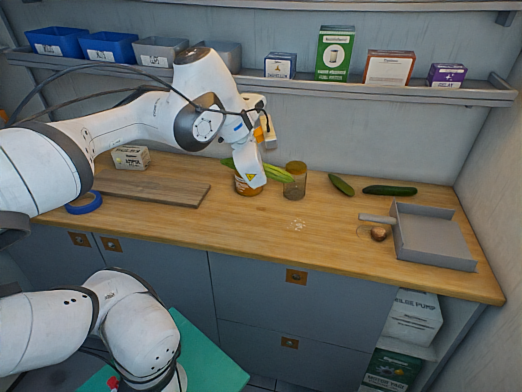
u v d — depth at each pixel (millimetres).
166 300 1248
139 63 1056
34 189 377
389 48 1018
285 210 1116
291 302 1077
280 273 998
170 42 1127
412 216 1089
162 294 1227
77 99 506
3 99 1444
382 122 1159
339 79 965
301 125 1233
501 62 984
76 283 1310
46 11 1199
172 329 584
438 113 1102
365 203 1154
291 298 1063
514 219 855
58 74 378
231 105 589
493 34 948
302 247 972
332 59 936
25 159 370
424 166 1227
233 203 1146
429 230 1034
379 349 1255
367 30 1002
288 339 1220
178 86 525
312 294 1025
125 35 1150
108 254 1140
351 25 963
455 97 890
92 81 1326
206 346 926
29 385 1512
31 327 454
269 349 1298
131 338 554
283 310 1115
